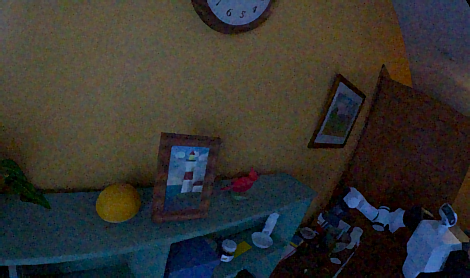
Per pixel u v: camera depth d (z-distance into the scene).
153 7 0.423
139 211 0.476
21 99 0.316
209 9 0.469
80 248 0.316
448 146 1.241
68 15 0.317
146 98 0.511
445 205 0.688
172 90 0.547
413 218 0.897
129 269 0.596
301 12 0.715
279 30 0.687
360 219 1.736
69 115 0.403
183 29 0.493
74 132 0.424
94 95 0.426
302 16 0.727
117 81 0.448
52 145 0.398
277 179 0.905
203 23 0.518
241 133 0.772
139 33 0.432
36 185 0.394
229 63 0.621
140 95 0.498
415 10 1.200
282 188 0.838
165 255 0.459
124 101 0.478
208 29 0.534
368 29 1.138
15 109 0.313
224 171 0.796
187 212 0.502
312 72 0.902
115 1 0.366
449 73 1.821
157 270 0.475
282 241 0.983
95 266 0.539
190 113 0.610
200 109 0.625
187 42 0.515
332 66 0.995
